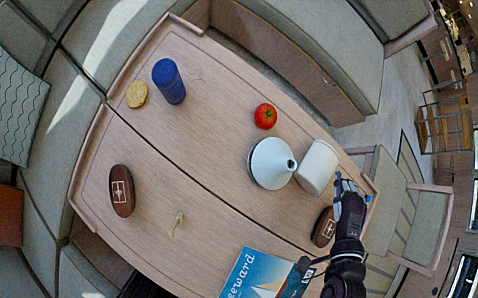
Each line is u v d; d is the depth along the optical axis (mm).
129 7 444
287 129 430
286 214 417
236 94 413
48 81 363
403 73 1363
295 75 850
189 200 381
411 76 1429
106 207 340
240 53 973
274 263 398
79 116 400
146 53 381
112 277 492
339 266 182
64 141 383
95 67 419
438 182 1441
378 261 1103
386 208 558
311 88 849
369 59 621
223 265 383
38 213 325
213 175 393
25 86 219
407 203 1229
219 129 402
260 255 394
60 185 368
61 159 376
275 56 823
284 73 898
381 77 638
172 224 370
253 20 684
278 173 305
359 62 604
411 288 940
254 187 407
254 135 415
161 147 377
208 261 377
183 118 389
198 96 398
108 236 334
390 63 1296
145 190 364
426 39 1381
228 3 661
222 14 753
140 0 454
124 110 364
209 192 391
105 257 555
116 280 497
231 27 813
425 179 1386
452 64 1014
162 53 388
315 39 569
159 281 350
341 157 457
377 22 602
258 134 416
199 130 394
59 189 366
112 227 339
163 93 306
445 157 1385
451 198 280
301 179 378
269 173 319
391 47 620
